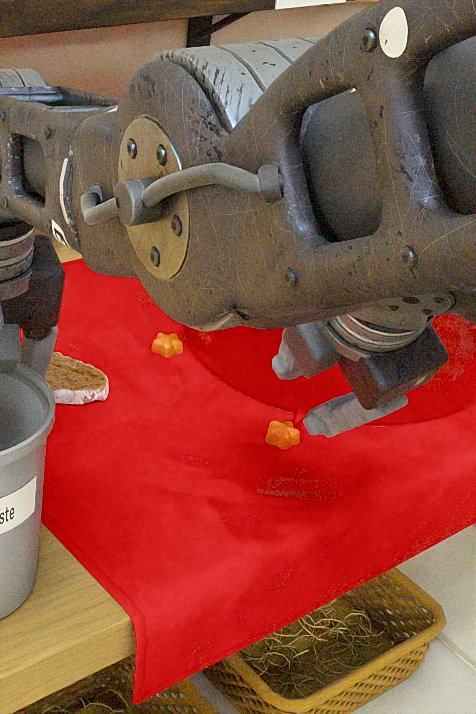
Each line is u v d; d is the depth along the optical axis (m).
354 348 0.638
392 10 0.262
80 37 1.126
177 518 0.829
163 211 0.378
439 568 1.546
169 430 0.922
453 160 0.268
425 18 0.251
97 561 0.781
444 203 0.268
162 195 0.361
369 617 1.458
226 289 0.359
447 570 1.544
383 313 0.591
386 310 0.591
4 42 1.077
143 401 0.953
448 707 1.354
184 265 0.374
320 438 0.934
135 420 0.929
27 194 0.555
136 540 0.803
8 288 0.699
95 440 0.900
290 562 0.819
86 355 0.999
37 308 0.729
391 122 0.269
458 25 0.242
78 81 1.149
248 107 0.352
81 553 0.786
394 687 1.372
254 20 1.256
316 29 1.321
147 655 0.756
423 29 0.252
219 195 0.348
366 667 1.273
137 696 0.770
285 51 0.377
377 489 0.878
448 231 0.259
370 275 0.291
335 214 0.320
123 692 1.290
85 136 0.452
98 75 1.161
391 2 0.265
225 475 0.878
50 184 0.507
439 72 0.273
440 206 0.267
